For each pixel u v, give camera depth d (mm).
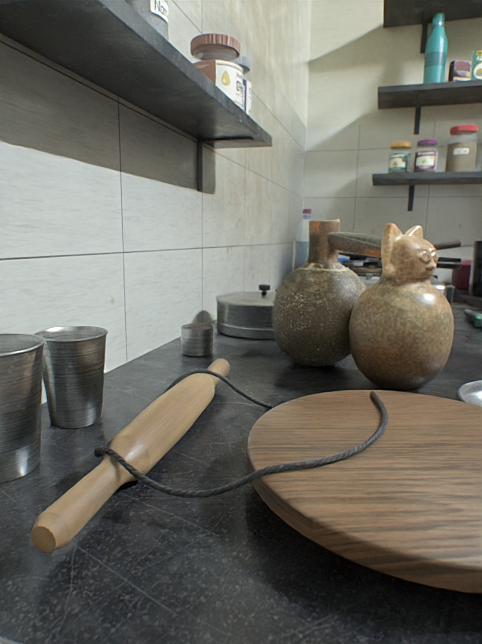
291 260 1866
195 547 272
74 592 237
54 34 412
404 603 233
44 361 420
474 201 1851
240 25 1056
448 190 1872
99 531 286
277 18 1379
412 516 247
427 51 1673
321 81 1940
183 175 813
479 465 304
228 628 217
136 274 679
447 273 1927
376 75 1875
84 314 564
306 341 613
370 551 228
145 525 292
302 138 1918
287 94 1584
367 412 393
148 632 214
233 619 222
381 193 1948
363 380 596
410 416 386
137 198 667
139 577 248
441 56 1653
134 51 447
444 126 1836
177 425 382
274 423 367
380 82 1876
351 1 1855
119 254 631
